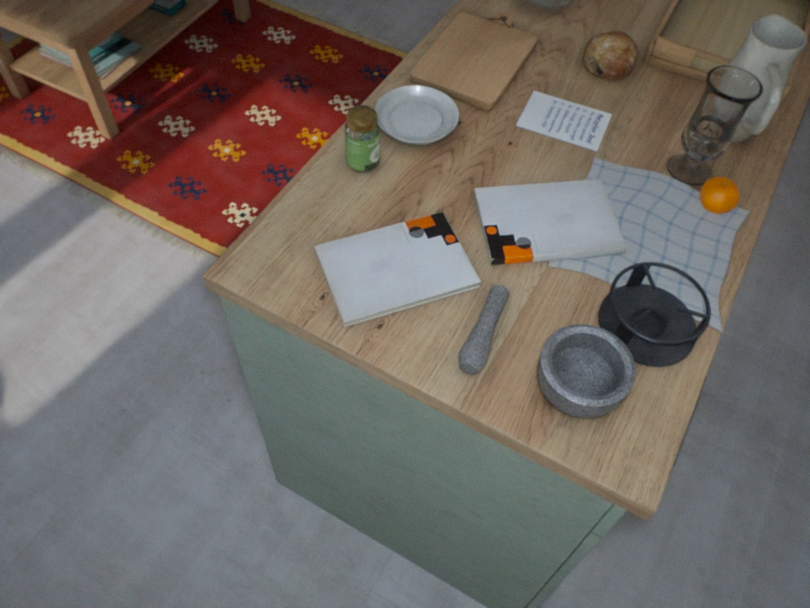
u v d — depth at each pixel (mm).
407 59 1344
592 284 1058
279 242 1083
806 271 2244
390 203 1136
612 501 901
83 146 2437
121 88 2612
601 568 1705
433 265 1049
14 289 2101
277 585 1657
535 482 1023
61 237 2217
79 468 1800
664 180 1181
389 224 1111
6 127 2477
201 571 1669
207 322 2059
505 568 1373
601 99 1298
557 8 1454
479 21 1389
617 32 1315
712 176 1195
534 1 1465
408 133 1208
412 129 1214
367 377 1055
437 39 1353
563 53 1371
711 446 1894
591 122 1260
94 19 2155
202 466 1814
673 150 1228
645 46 1392
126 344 2008
